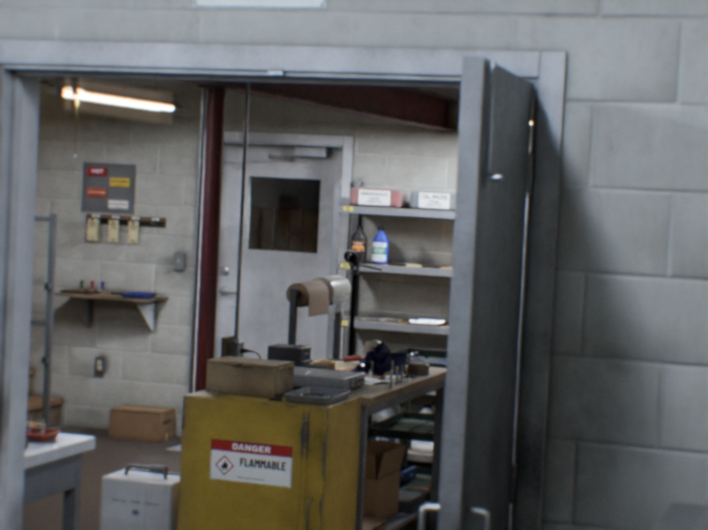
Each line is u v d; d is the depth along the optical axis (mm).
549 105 3947
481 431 3505
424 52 4037
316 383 7010
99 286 11422
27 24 4381
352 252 8981
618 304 3923
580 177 3941
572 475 3972
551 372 3977
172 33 4254
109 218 11374
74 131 11444
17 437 4599
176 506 6656
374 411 7043
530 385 3981
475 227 3279
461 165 3281
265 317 11270
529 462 3987
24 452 4642
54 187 11503
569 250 3955
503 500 3888
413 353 8922
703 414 3870
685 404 3882
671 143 3875
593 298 3941
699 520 2999
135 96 8997
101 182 11389
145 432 10954
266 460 6408
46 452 5040
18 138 4479
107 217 11378
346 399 6630
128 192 11329
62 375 11529
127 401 11381
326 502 6397
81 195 11442
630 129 3903
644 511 3919
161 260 11270
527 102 3884
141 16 4280
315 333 11163
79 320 11474
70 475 5266
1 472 4502
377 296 10805
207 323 6995
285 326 11227
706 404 3867
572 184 3949
